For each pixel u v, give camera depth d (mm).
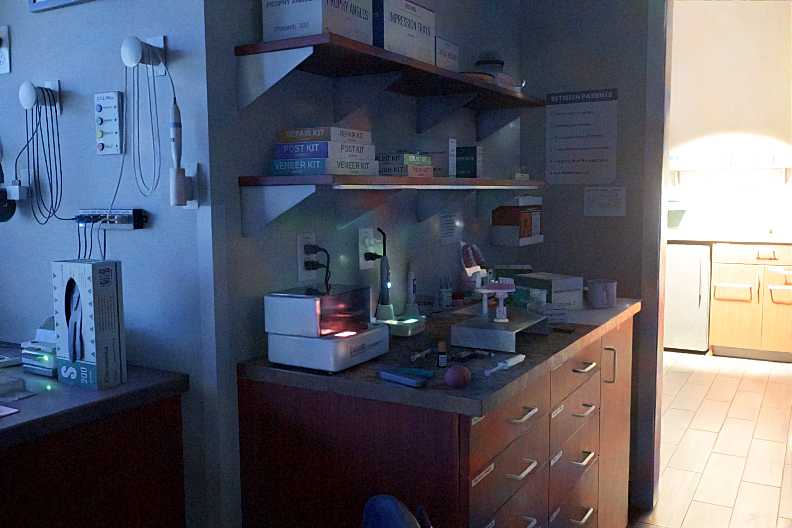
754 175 5538
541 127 2883
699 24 5638
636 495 2812
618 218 2761
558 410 1720
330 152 1482
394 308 2115
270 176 1474
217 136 1466
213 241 1466
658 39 2619
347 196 1807
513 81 2328
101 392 1394
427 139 2043
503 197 2524
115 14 1550
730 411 4017
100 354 1413
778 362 5138
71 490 1326
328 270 1705
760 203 5535
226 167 1492
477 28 2530
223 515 1527
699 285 5316
